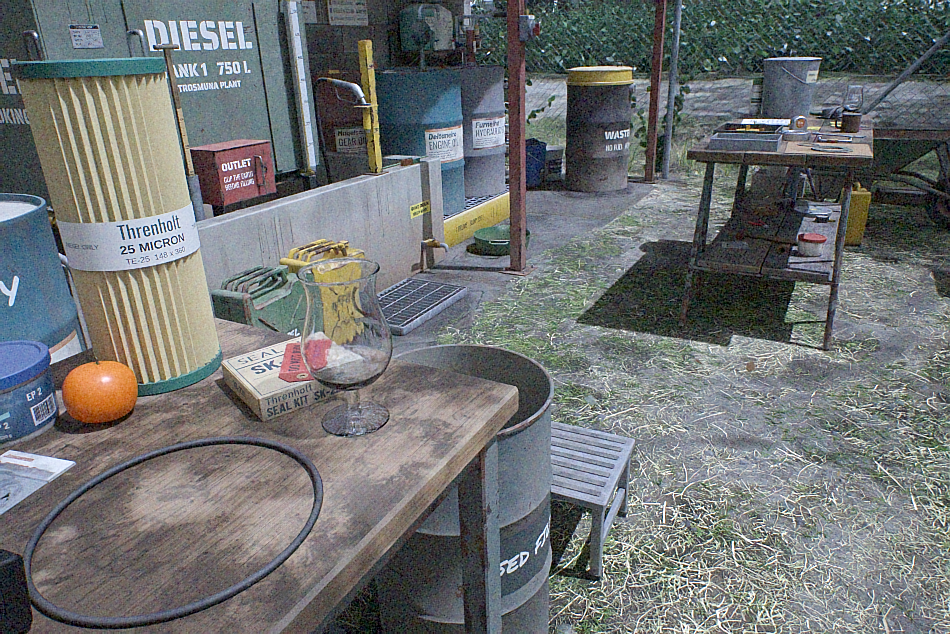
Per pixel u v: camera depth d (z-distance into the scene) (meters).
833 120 3.507
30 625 0.473
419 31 3.879
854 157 2.471
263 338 0.950
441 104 4.067
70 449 0.696
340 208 3.162
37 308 1.630
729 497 1.896
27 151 2.436
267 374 0.778
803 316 3.109
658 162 6.275
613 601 1.566
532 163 5.976
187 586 0.512
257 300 2.441
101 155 0.696
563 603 1.565
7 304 1.555
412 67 5.225
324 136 4.403
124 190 0.718
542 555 1.328
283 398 0.742
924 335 2.875
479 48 6.201
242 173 2.761
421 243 3.828
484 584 0.861
